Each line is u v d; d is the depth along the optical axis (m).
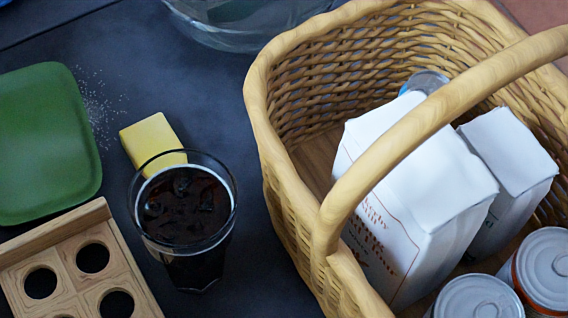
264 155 0.580
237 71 0.816
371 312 0.517
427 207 0.520
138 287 0.656
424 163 0.535
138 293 0.654
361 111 0.786
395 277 0.594
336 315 0.658
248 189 0.747
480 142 0.607
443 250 0.551
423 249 0.533
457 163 0.536
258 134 0.582
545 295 0.585
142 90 0.799
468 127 0.613
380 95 0.777
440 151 0.540
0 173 0.734
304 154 0.761
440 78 0.681
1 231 0.711
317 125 0.761
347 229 0.636
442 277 0.644
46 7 0.850
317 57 0.674
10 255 0.643
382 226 0.564
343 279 0.534
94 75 0.806
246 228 0.727
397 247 0.559
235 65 0.820
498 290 0.586
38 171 0.737
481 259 0.699
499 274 0.644
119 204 0.732
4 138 0.754
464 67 0.724
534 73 0.651
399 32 0.712
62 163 0.743
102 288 0.654
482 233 0.650
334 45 0.673
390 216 0.549
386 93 0.785
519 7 2.079
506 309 0.578
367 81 0.750
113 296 0.686
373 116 0.554
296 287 0.700
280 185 0.596
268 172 0.626
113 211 0.728
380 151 0.453
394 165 0.455
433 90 0.672
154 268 0.702
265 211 0.736
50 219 0.720
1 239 0.707
